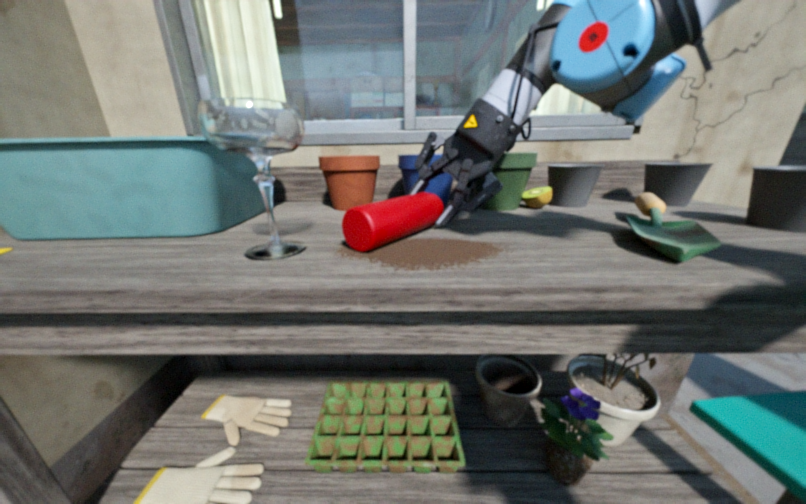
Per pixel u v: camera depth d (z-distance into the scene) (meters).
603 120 0.691
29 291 0.256
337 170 0.537
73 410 0.620
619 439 0.609
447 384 0.743
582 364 0.705
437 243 0.356
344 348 0.319
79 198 0.378
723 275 0.256
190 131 0.696
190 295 0.254
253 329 0.313
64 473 0.602
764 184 0.393
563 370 0.936
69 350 0.328
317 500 0.540
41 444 0.564
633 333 0.305
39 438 0.561
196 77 0.706
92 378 0.659
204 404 0.755
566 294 0.247
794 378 1.137
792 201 0.372
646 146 0.692
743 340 0.305
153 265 0.307
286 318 0.307
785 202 0.377
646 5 0.178
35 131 0.560
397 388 0.753
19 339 0.324
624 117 0.298
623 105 0.287
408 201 0.368
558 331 0.306
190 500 0.534
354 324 0.308
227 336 0.317
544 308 0.252
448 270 0.279
